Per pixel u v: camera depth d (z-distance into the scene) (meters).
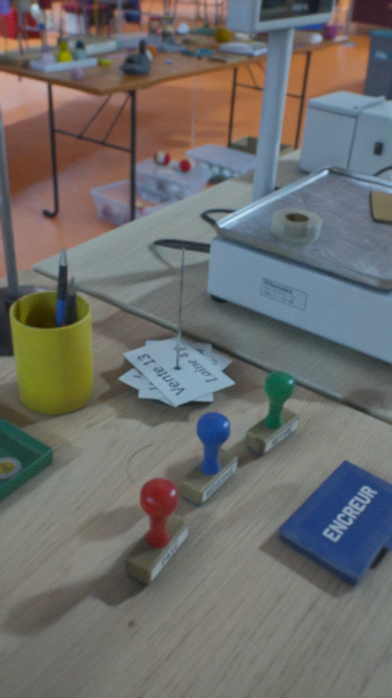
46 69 2.590
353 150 1.189
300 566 0.490
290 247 0.731
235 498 0.544
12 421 0.609
